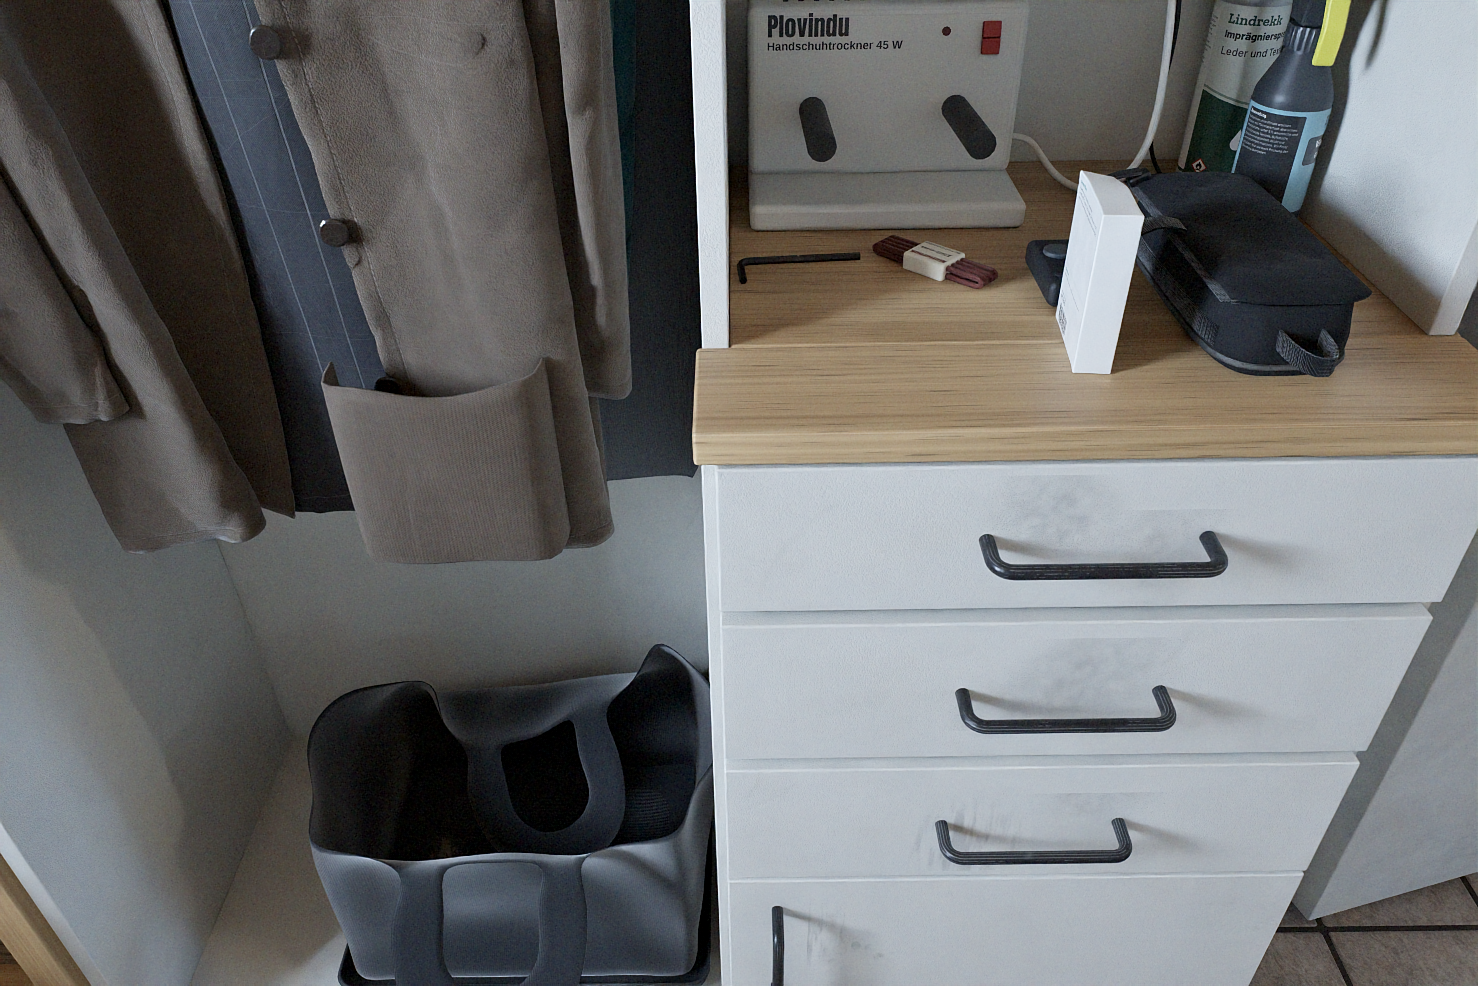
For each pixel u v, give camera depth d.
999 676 0.764
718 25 0.603
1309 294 0.650
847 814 0.855
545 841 1.217
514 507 0.774
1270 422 0.640
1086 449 0.647
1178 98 0.965
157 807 1.122
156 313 0.750
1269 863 0.896
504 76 0.636
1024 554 0.698
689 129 0.912
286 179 0.705
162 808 1.132
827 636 0.740
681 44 0.869
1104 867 0.898
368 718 1.254
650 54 0.867
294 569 1.287
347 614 1.330
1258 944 0.968
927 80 0.869
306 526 1.248
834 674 0.762
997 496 0.670
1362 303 0.760
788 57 0.858
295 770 1.413
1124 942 0.965
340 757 1.206
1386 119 0.764
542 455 0.760
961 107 0.842
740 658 0.752
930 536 0.688
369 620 1.336
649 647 1.366
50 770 0.949
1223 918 0.943
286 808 1.365
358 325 0.774
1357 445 0.646
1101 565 0.661
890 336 0.731
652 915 1.125
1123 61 0.946
